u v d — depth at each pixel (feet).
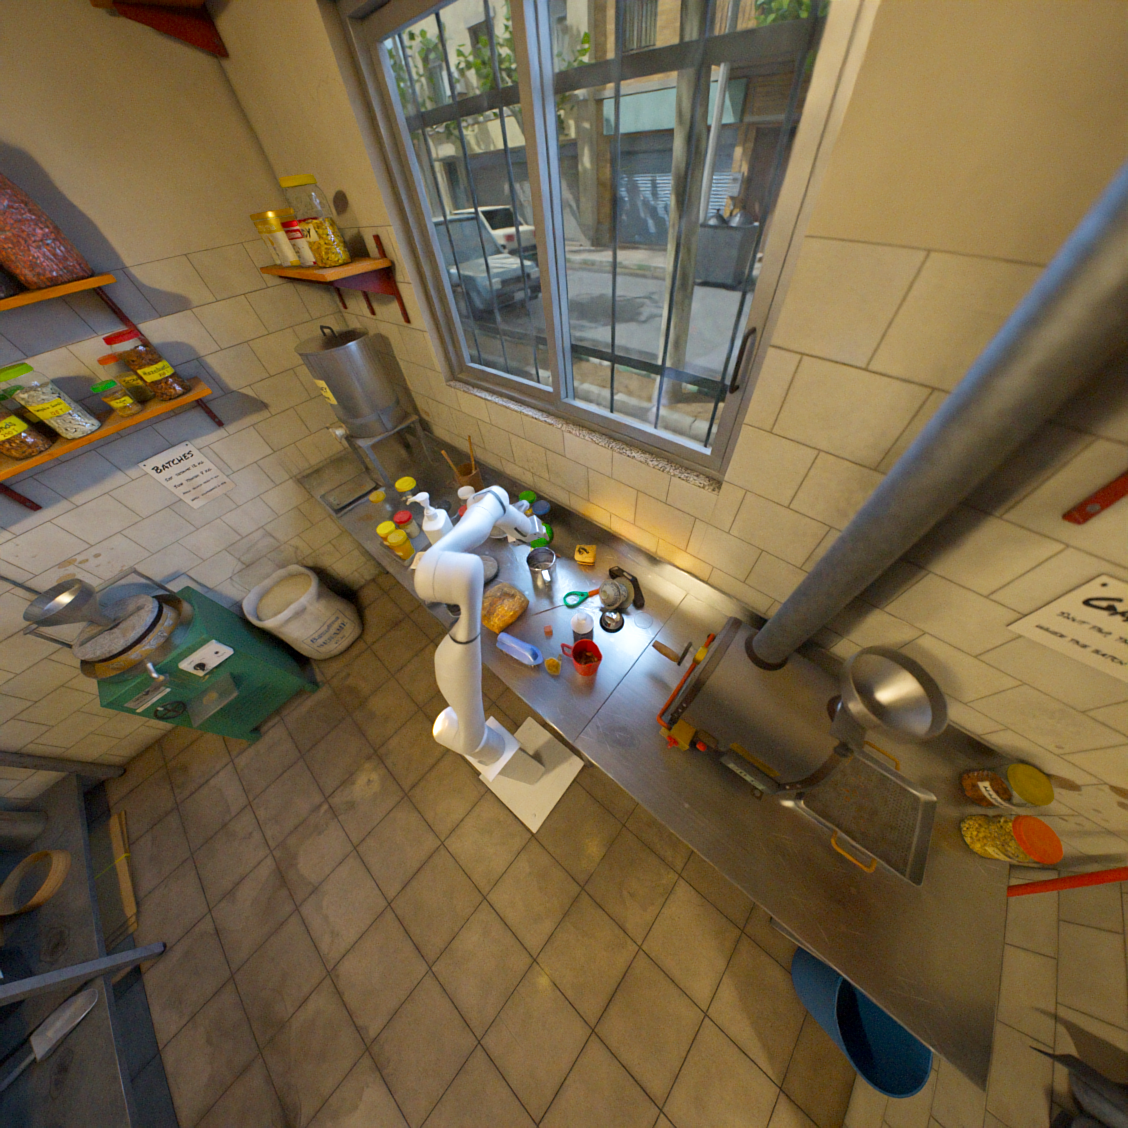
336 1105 3.126
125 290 3.218
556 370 3.157
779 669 2.129
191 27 2.535
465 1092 3.195
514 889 4.315
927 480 0.972
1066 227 0.958
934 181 1.078
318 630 5.866
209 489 4.647
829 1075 3.143
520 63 1.702
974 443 0.840
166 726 5.623
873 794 2.496
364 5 1.943
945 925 2.001
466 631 1.934
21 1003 3.106
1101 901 2.333
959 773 2.542
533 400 3.684
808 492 2.202
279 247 3.391
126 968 3.760
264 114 3.017
